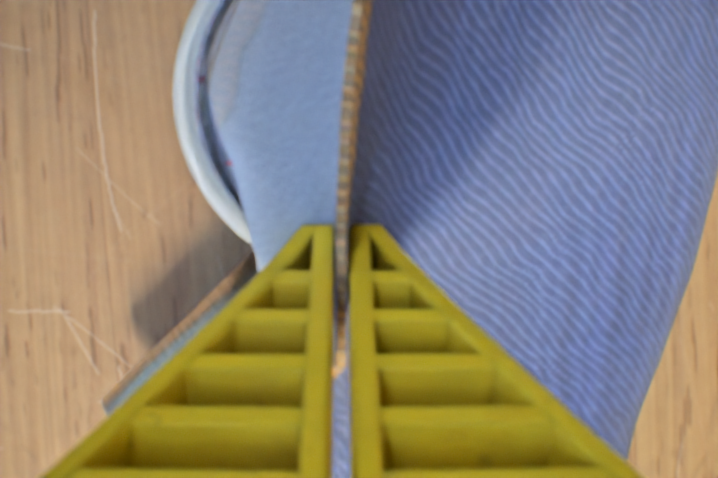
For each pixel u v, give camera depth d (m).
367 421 0.102
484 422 0.102
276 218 0.146
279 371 0.112
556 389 0.175
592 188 0.167
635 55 0.164
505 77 0.155
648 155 0.169
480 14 0.148
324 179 0.148
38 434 0.200
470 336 0.118
